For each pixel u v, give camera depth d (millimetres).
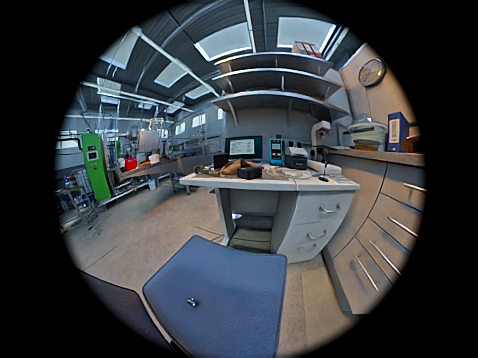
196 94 4596
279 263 210
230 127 778
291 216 326
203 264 210
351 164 241
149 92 1558
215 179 340
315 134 403
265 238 806
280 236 431
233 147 774
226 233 775
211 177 366
